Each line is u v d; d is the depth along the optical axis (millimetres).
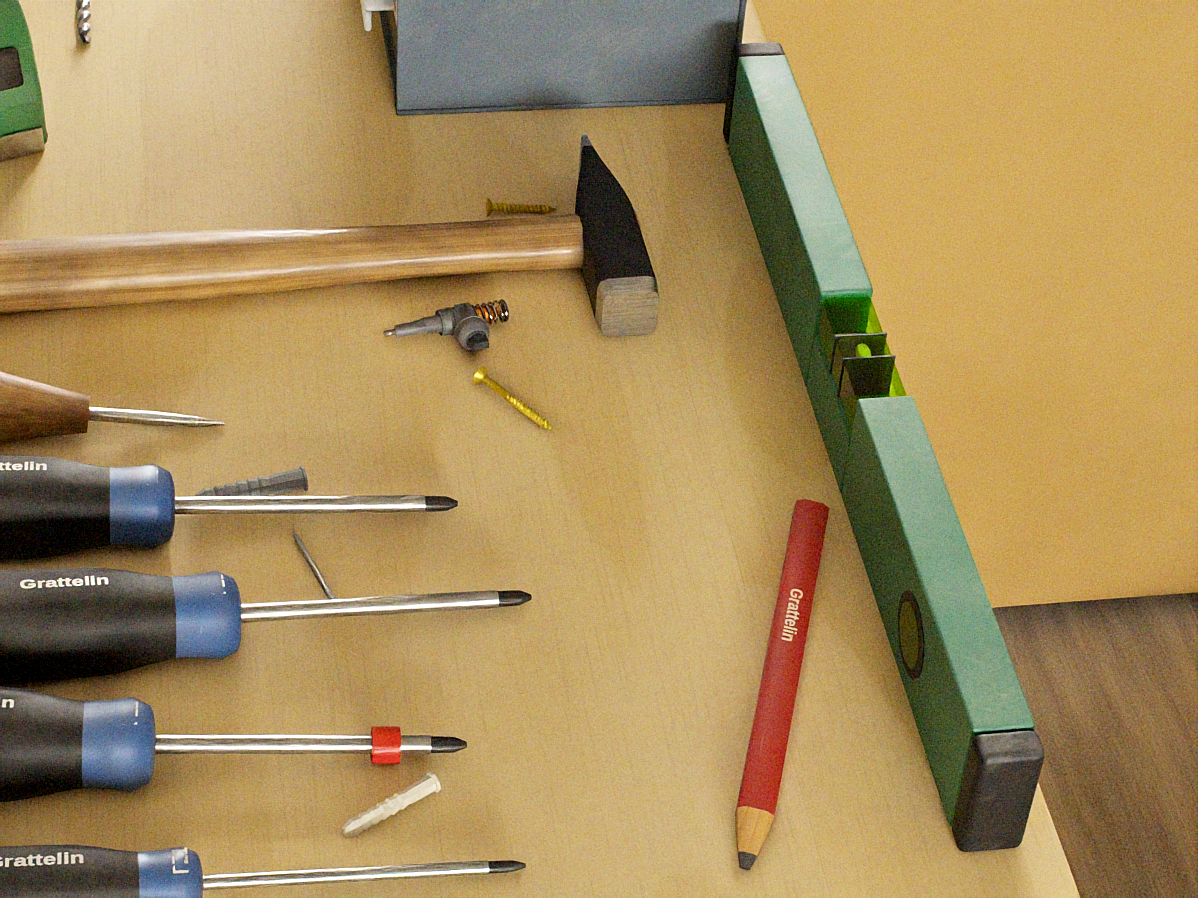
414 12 1066
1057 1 1681
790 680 861
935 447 1942
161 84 1105
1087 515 2022
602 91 1109
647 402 973
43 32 1128
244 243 990
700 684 867
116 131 1077
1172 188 1807
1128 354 1910
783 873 809
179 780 820
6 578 835
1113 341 1898
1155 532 2049
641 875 804
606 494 933
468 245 1005
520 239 1010
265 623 873
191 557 894
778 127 1030
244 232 995
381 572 895
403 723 844
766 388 984
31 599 828
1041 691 2042
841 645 885
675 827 820
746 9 1183
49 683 846
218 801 814
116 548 895
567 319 1006
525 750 839
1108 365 1914
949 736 821
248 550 899
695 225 1057
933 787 840
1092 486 2001
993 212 1794
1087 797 1962
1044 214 1803
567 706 855
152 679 851
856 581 909
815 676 873
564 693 859
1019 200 1791
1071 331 1884
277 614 859
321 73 1120
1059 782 1972
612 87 1108
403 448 944
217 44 1131
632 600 894
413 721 845
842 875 810
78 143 1069
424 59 1082
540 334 998
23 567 885
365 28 1103
